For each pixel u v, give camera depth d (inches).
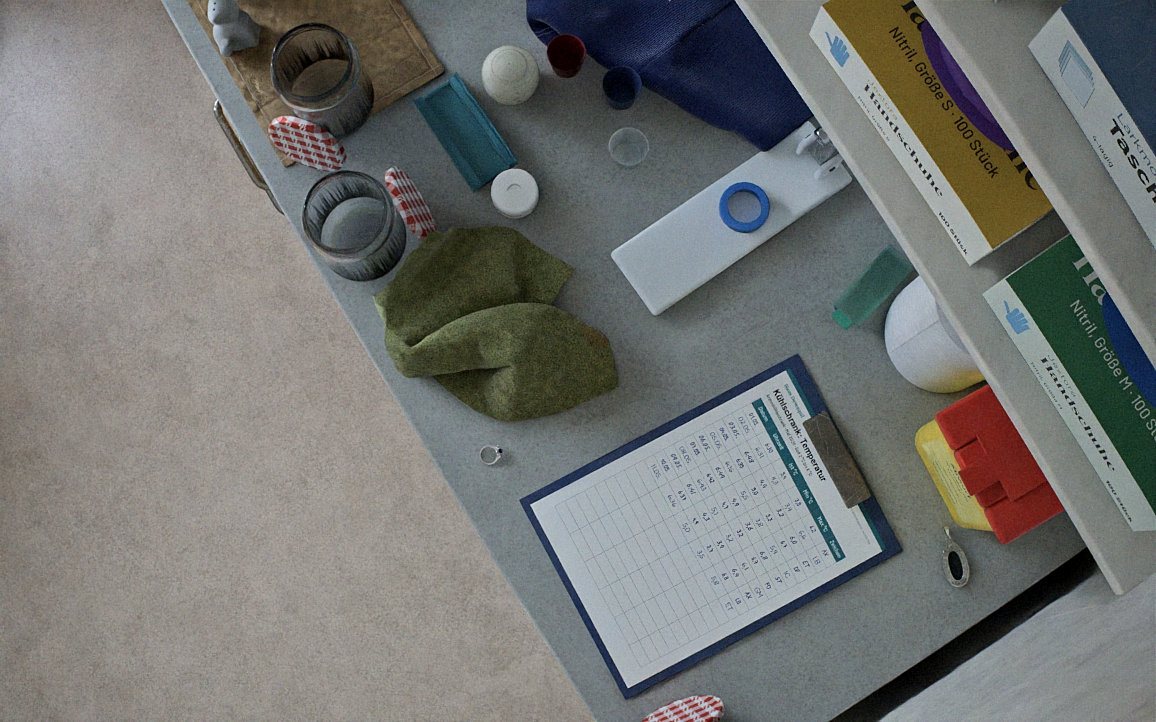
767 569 59.02
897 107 40.74
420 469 95.24
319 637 93.94
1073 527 59.24
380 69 61.74
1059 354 39.83
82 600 94.32
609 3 61.52
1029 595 63.75
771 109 60.96
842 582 58.96
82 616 94.18
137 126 98.30
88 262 97.15
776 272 60.67
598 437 59.90
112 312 96.70
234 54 61.91
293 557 94.59
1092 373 39.76
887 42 40.98
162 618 94.14
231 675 93.66
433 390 60.19
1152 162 28.74
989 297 42.13
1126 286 30.69
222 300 96.72
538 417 59.86
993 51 31.37
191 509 95.03
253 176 65.55
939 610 58.89
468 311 59.46
